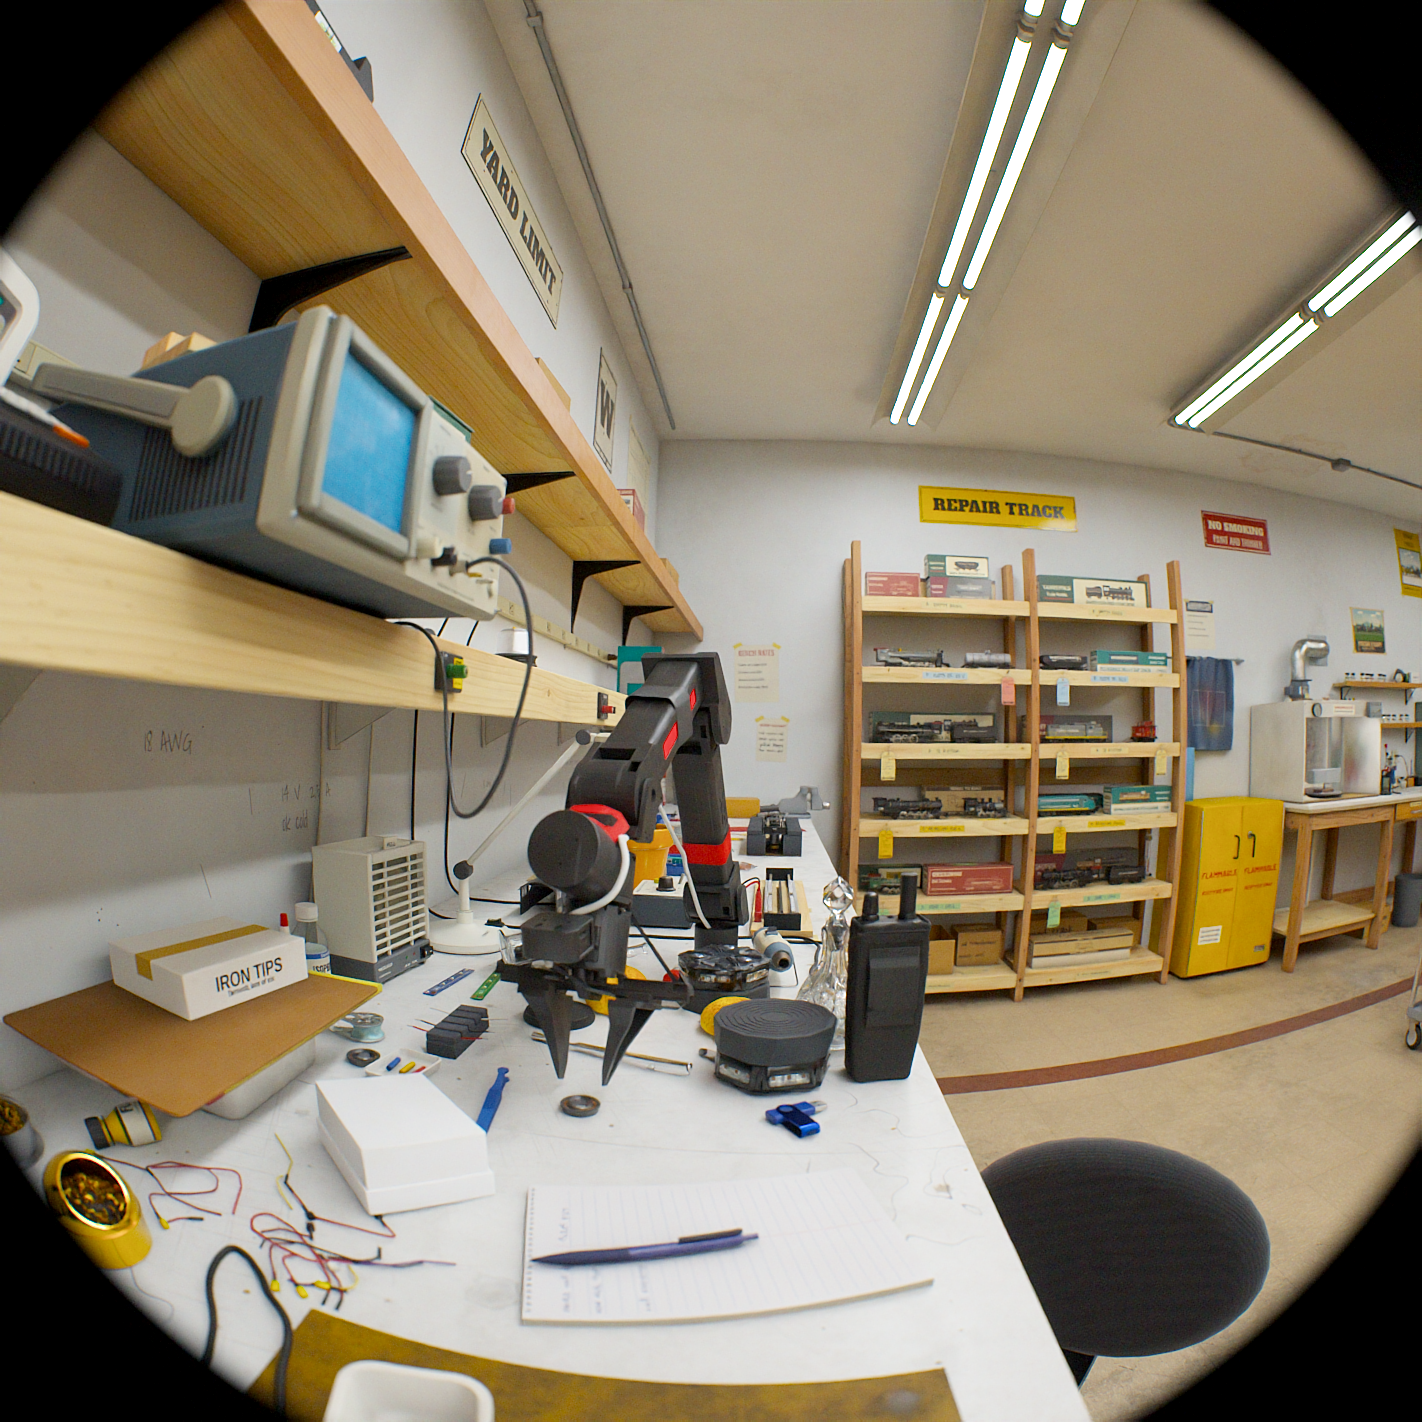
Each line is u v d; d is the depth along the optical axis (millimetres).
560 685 1077
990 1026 2961
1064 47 1033
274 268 678
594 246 2182
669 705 781
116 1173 254
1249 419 2888
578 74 1368
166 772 628
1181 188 1495
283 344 312
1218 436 3170
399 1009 770
